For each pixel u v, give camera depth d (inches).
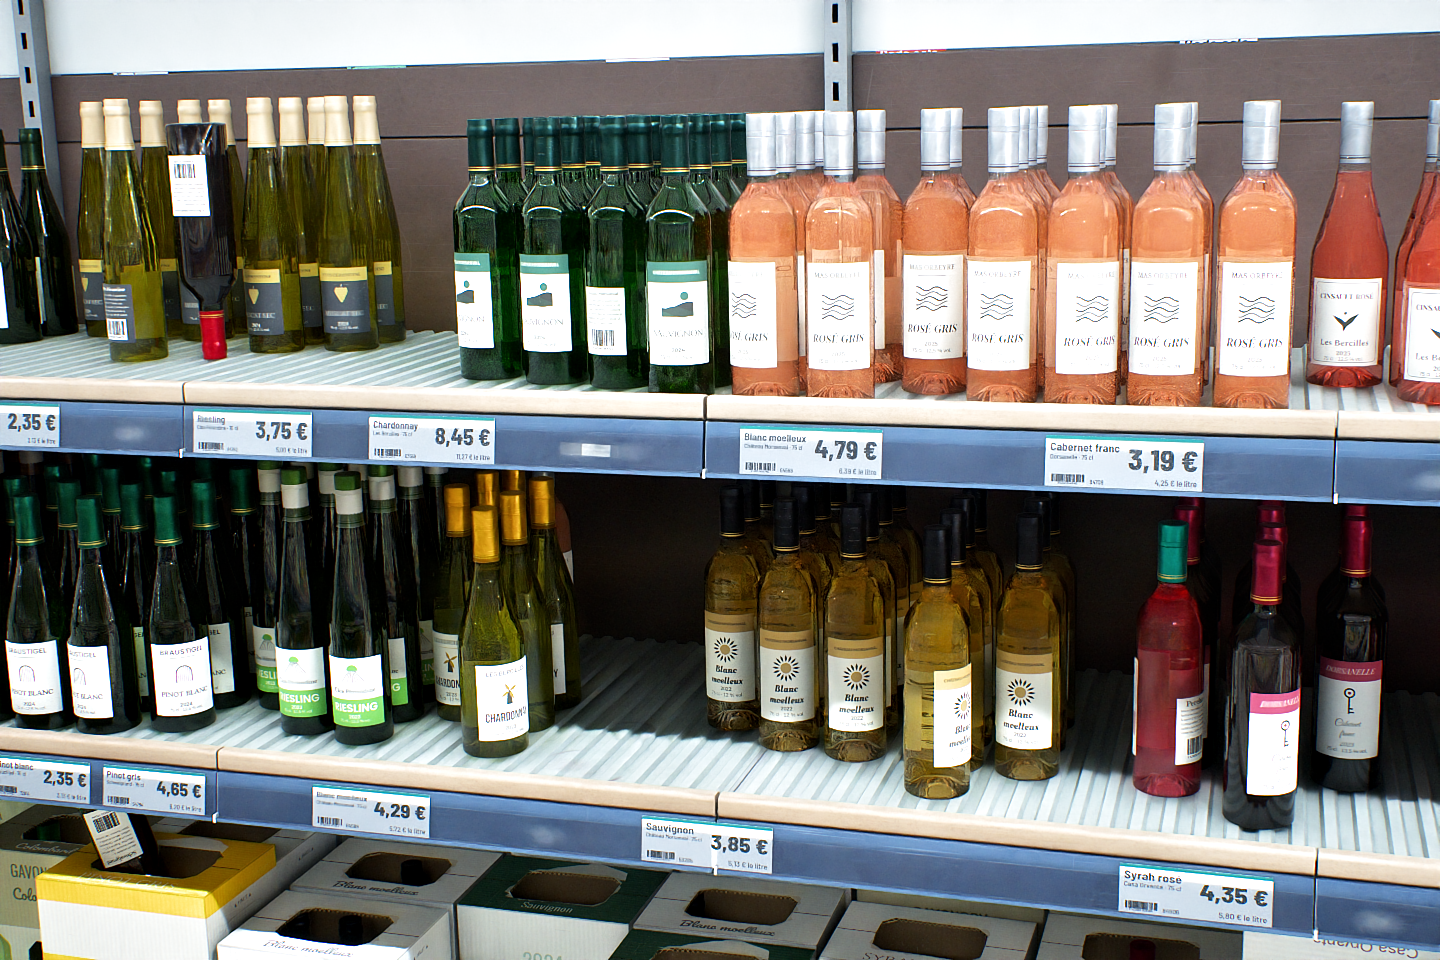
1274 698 73.14
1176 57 89.65
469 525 88.80
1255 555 73.16
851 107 94.66
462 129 101.40
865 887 75.84
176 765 85.71
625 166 78.95
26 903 100.06
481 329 82.76
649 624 104.28
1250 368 69.48
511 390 76.87
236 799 84.73
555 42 98.95
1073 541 96.08
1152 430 69.01
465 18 100.18
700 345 76.18
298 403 79.54
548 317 80.83
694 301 75.67
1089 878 73.39
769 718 84.26
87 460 99.13
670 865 78.32
